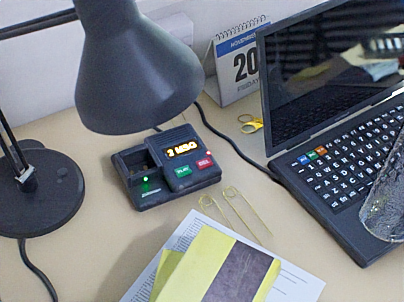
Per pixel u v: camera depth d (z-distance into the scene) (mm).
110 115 522
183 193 887
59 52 931
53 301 771
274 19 1163
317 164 929
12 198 862
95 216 872
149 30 524
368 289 809
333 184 905
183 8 1009
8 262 815
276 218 882
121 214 876
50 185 881
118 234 852
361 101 1001
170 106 523
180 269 671
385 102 1035
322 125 970
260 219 871
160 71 519
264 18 1003
